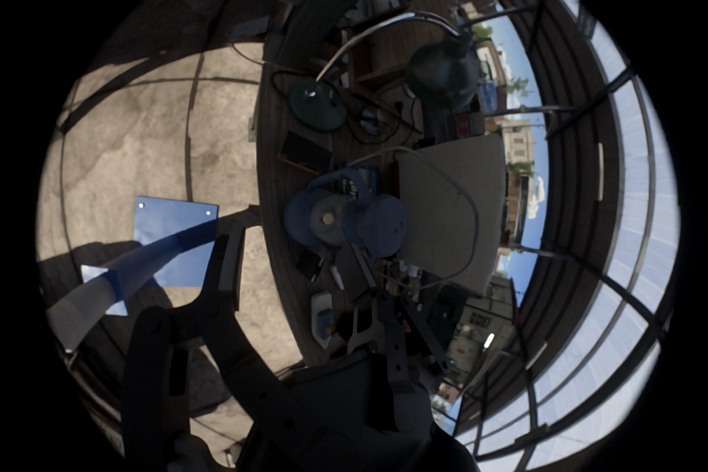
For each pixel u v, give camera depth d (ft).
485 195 0.767
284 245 1.056
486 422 11.214
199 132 1.676
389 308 0.249
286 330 3.632
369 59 1.108
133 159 0.887
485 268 0.831
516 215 11.239
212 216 2.187
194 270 2.020
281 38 0.641
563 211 10.482
